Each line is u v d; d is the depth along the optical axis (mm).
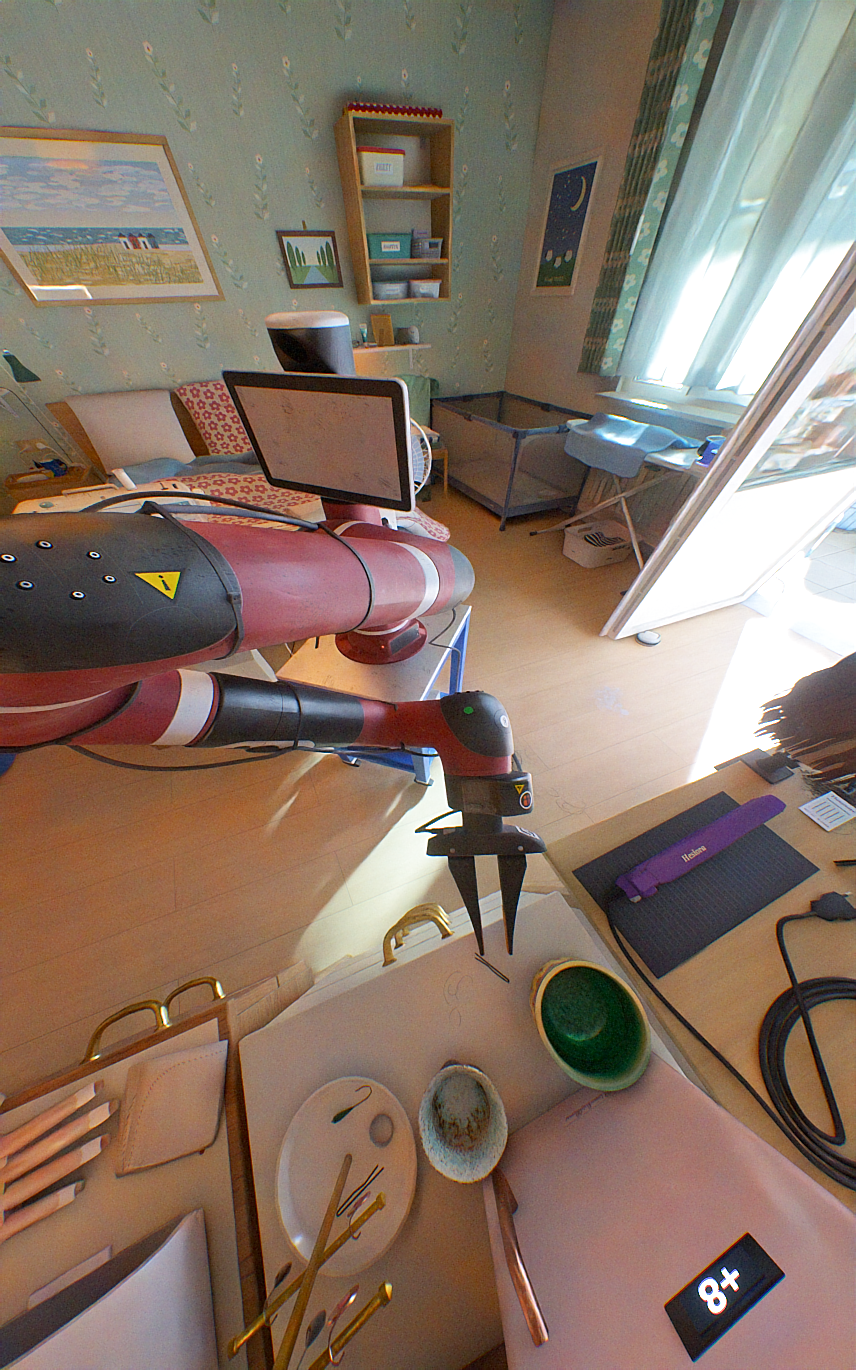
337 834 1222
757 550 1591
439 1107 335
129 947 1022
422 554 369
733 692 1601
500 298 2456
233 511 226
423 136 1814
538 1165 280
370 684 753
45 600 138
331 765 1401
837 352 845
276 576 215
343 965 688
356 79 1633
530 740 1457
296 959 995
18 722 193
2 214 1599
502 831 431
